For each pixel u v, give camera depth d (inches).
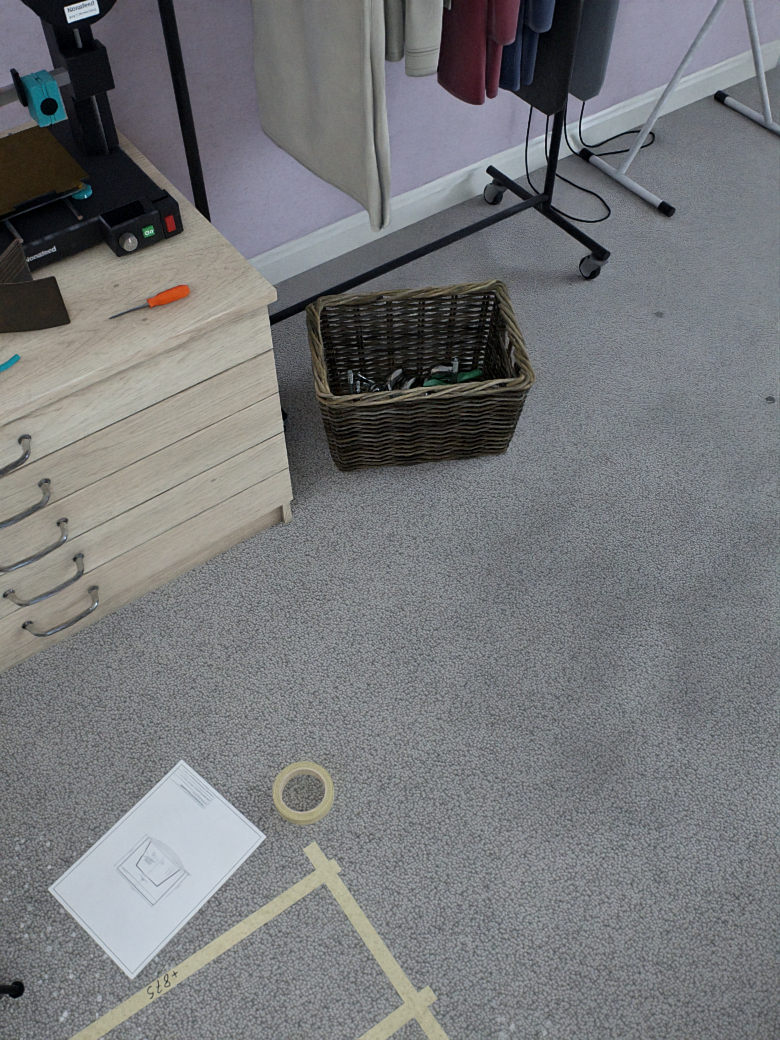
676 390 86.94
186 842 62.48
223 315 57.08
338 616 72.81
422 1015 56.20
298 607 73.30
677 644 71.17
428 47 63.06
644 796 64.20
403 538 77.15
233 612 73.06
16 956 58.22
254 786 64.79
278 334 91.64
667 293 95.02
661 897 60.21
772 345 90.49
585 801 64.03
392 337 83.66
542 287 95.60
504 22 65.41
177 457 63.79
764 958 57.92
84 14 54.33
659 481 80.55
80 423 56.71
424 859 61.78
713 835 62.55
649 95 111.19
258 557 76.11
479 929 59.15
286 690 69.10
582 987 57.07
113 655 70.87
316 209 93.48
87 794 64.47
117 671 70.07
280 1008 56.48
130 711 68.15
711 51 113.01
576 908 59.86
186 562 74.36
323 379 74.21
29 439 55.20
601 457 82.17
